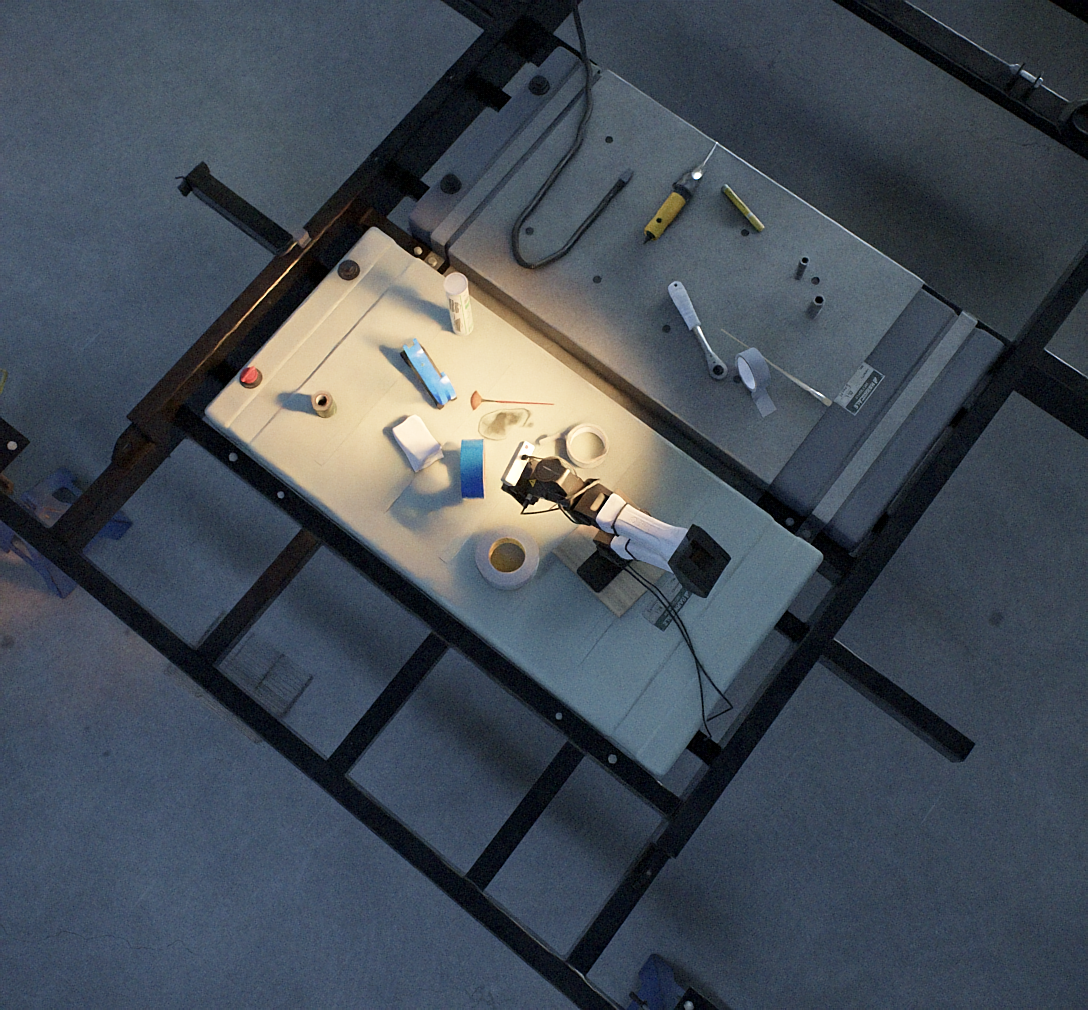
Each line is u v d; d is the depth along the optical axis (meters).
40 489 2.952
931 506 3.109
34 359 3.232
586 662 2.438
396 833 2.420
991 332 2.715
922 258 3.296
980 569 3.065
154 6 3.524
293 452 2.560
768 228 2.695
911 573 3.063
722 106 3.427
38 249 3.319
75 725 2.974
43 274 3.299
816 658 2.415
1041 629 3.023
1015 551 3.077
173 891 2.870
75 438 3.172
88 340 3.246
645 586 2.451
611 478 2.543
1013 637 3.018
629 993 2.661
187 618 3.043
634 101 2.784
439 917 2.850
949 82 3.442
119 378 3.217
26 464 3.154
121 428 3.179
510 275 2.665
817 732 2.958
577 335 2.625
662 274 2.665
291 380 2.609
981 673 2.995
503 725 2.967
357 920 2.849
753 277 2.662
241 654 3.009
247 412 2.589
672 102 3.431
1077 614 3.033
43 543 2.584
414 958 2.826
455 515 2.522
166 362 3.228
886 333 2.633
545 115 2.783
